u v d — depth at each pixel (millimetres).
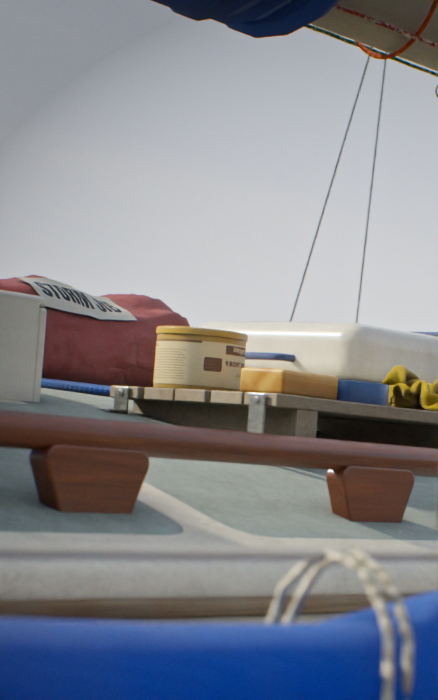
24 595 1154
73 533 1272
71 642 612
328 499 1645
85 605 1185
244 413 1805
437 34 2806
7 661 584
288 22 2545
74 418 1328
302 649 691
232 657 661
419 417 1912
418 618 746
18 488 1345
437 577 1512
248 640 676
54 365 2427
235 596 1307
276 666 675
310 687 684
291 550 717
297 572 738
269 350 3001
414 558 770
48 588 1171
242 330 3052
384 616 710
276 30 2564
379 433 2073
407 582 1476
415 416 1907
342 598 1397
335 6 2595
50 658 598
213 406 1835
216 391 1789
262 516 1497
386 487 1619
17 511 1281
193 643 654
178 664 639
